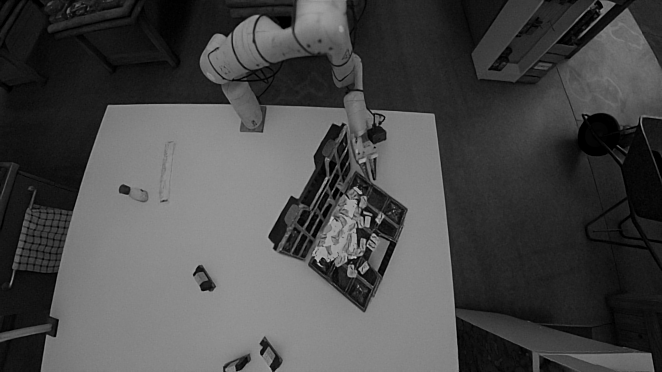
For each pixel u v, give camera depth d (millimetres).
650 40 2182
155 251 717
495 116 1798
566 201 1576
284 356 630
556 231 1510
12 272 751
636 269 1399
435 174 791
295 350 634
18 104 1938
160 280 689
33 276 847
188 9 2215
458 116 1796
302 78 1913
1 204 710
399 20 2118
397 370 616
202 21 2151
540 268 1437
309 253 716
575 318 1329
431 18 2131
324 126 850
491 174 1646
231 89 647
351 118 629
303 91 1873
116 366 608
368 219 689
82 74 2005
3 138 1811
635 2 2408
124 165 811
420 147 822
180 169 804
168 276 693
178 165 808
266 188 780
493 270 1444
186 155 820
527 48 1683
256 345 638
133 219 749
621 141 1675
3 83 1921
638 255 1430
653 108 1859
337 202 764
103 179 795
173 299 673
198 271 659
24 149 1761
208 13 2184
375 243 671
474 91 1871
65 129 1812
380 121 596
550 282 1407
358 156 646
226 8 2198
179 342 637
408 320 655
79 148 1747
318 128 848
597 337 1281
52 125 1831
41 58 2128
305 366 622
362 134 617
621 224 1481
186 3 2246
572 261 1443
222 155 818
